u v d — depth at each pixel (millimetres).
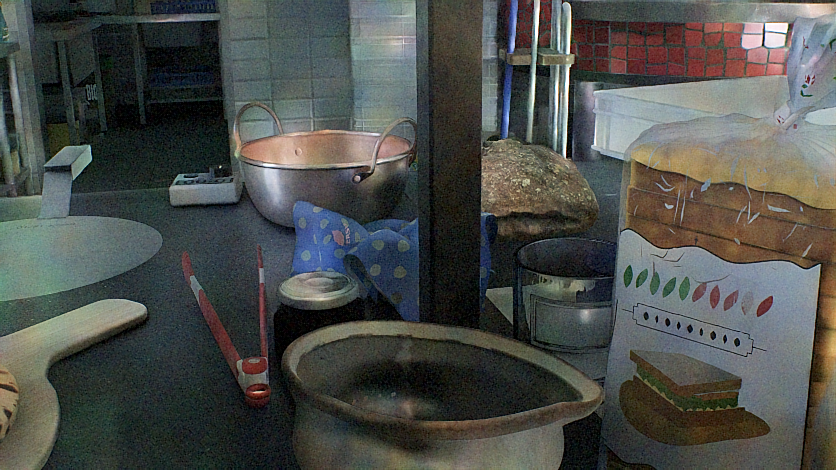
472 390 454
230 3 4092
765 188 354
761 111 1417
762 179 356
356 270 646
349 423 374
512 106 4559
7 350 608
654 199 392
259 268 738
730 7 2455
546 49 2806
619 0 2605
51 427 504
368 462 379
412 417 471
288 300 580
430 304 525
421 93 505
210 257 832
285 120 4310
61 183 999
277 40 4190
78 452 494
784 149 361
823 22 375
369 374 464
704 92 1344
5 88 3972
